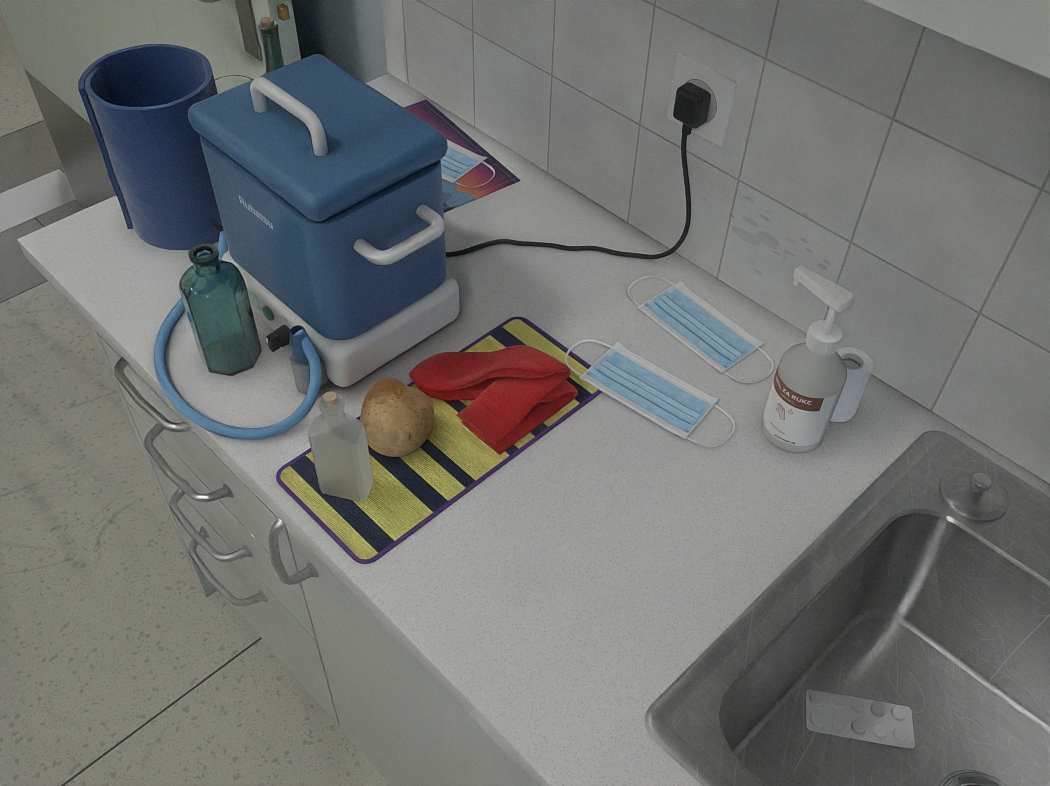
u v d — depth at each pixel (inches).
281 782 67.38
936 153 37.14
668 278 49.19
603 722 33.90
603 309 47.58
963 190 37.12
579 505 39.89
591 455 41.61
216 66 65.42
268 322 45.07
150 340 45.43
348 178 36.96
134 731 69.51
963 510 39.83
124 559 78.66
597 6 45.69
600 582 37.54
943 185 37.61
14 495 82.49
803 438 41.18
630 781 32.60
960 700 41.93
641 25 44.36
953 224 38.15
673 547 38.67
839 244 42.59
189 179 46.99
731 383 44.56
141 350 45.00
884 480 40.93
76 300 47.19
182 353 44.94
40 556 78.67
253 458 41.06
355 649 49.60
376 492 39.93
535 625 36.27
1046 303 37.06
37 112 119.53
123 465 84.81
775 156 42.66
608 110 48.67
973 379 41.18
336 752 68.82
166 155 45.68
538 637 35.95
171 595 76.63
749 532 39.23
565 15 47.48
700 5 41.47
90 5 75.91
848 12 36.81
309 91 40.76
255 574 58.39
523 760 33.24
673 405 43.41
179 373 44.12
